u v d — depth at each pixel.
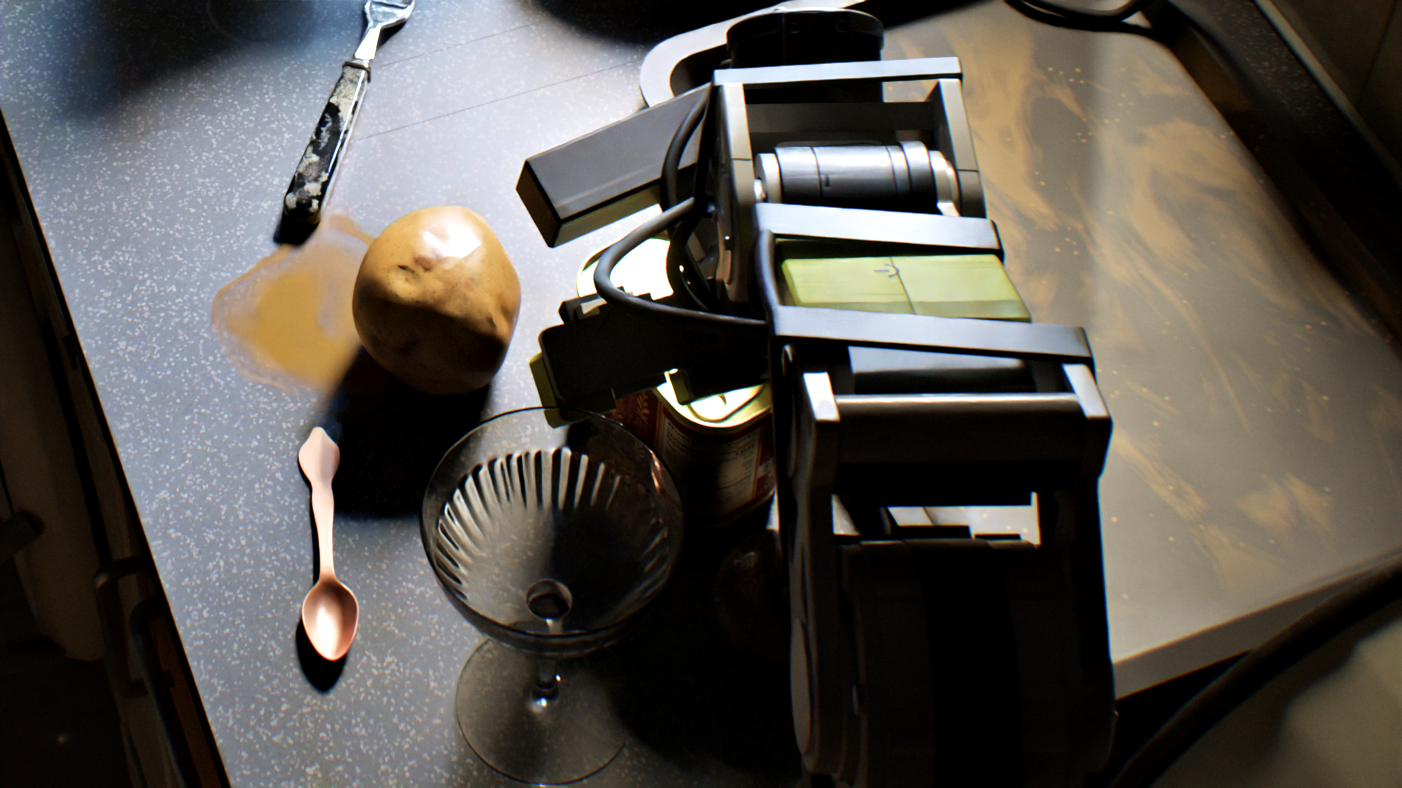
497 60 1.344
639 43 1.347
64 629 1.706
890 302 0.802
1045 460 0.735
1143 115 1.297
